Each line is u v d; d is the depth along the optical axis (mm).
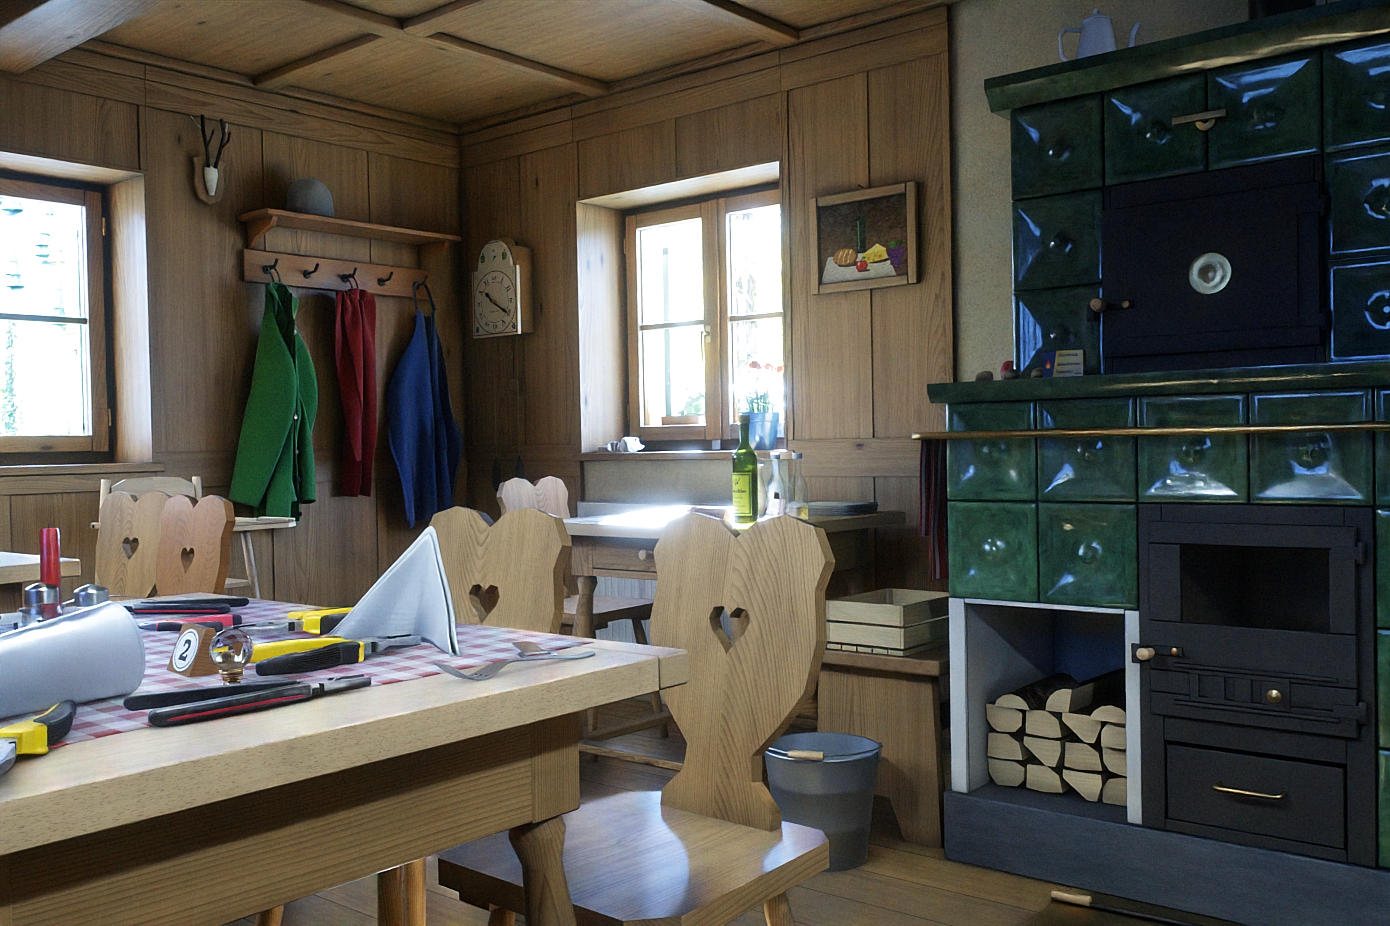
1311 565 2878
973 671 2880
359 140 4904
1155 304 2648
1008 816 2773
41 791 805
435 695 1093
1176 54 2592
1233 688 2451
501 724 1106
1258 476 2429
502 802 1219
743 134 4334
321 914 2614
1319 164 2455
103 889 919
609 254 5000
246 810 1008
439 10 3848
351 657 1256
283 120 4645
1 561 2600
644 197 4802
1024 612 3091
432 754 1153
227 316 4476
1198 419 2509
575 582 4930
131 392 4332
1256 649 2422
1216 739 2492
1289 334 2483
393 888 1747
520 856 1281
